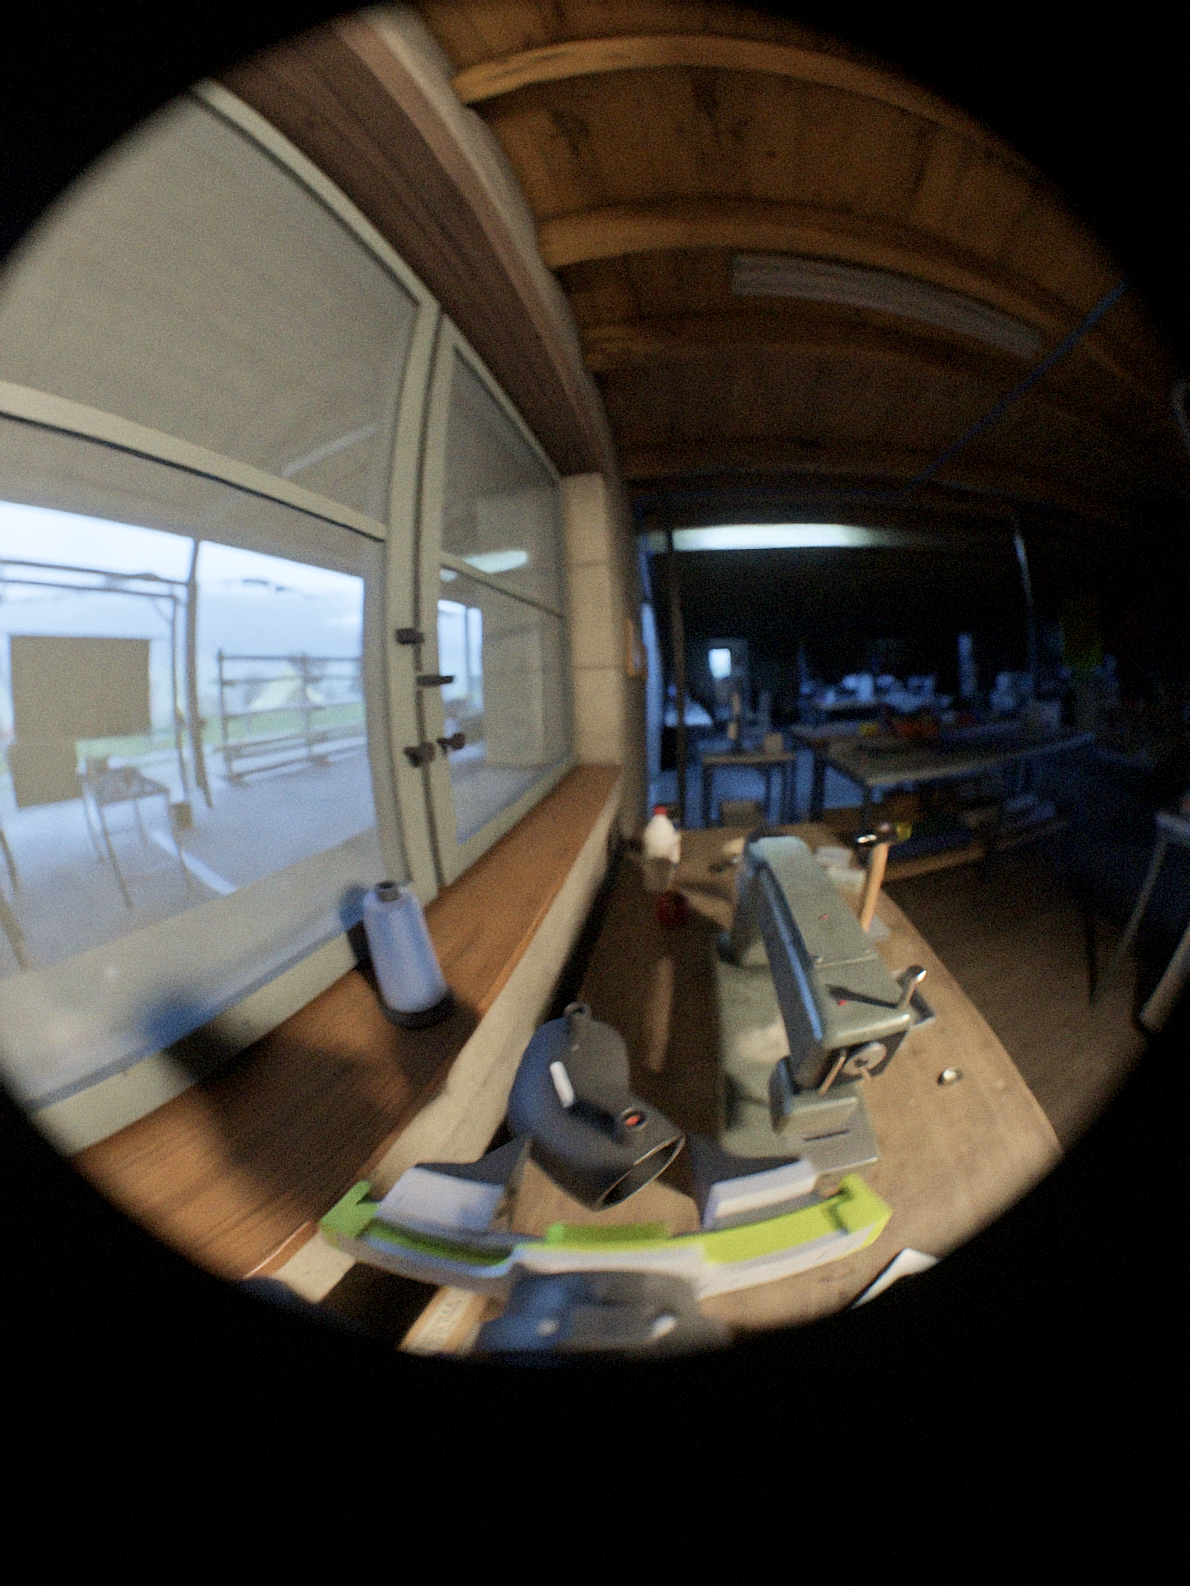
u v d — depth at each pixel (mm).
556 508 1310
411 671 508
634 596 2402
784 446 1963
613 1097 120
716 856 1057
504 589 838
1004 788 1275
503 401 824
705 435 2038
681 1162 198
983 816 1595
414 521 539
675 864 1013
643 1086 337
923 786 2283
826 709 5617
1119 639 2355
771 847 506
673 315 1111
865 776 1574
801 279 751
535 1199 159
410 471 497
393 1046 230
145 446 150
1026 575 1668
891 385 1199
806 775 4320
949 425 1307
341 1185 72
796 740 2837
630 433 2065
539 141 364
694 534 3764
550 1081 132
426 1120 188
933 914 1277
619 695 1453
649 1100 310
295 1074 163
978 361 706
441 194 273
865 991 194
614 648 1382
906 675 8707
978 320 491
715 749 2645
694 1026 443
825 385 1372
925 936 1153
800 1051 185
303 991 252
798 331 980
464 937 424
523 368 771
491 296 530
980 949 851
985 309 434
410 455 494
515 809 820
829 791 3617
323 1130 117
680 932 718
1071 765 1951
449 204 297
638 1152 82
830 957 250
